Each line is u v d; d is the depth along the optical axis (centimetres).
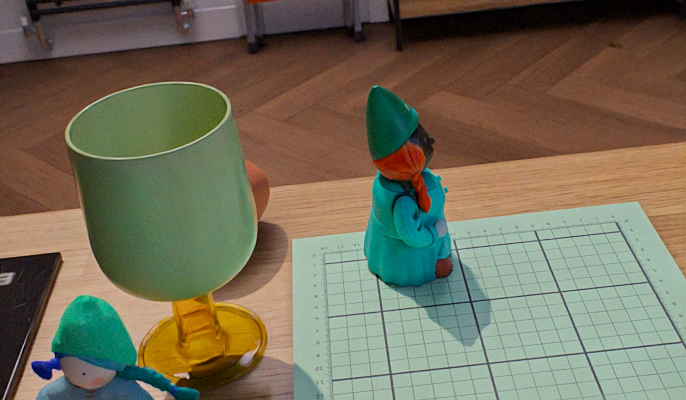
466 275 51.9
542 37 305.5
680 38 294.5
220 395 45.9
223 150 40.5
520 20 319.9
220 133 40.2
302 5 325.7
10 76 319.8
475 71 287.6
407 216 48.9
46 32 325.4
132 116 45.3
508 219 56.3
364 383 45.2
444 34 315.6
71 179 252.3
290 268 54.5
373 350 47.2
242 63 310.4
